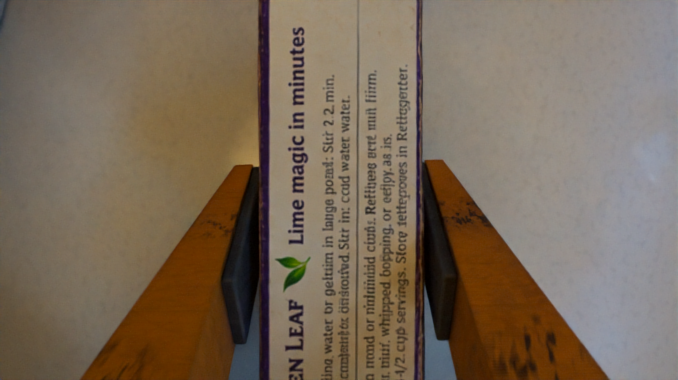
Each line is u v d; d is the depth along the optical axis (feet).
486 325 0.196
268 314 0.258
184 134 0.493
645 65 0.497
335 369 0.261
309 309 0.260
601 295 0.500
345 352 0.261
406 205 0.259
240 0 0.492
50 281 0.494
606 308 0.500
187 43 0.492
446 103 0.496
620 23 0.496
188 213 0.494
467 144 0.496
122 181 0.493
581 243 0.499
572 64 0.496
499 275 0.221
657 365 0.501
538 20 0.495
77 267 0.494
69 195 0.493
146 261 0.494
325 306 0.260
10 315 0.494
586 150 0.498
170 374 0.182
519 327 0.195
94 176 0.493
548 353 0.184
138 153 0.493
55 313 0.494
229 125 0.493
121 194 0.493
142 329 0.201
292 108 0.257
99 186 0.493
